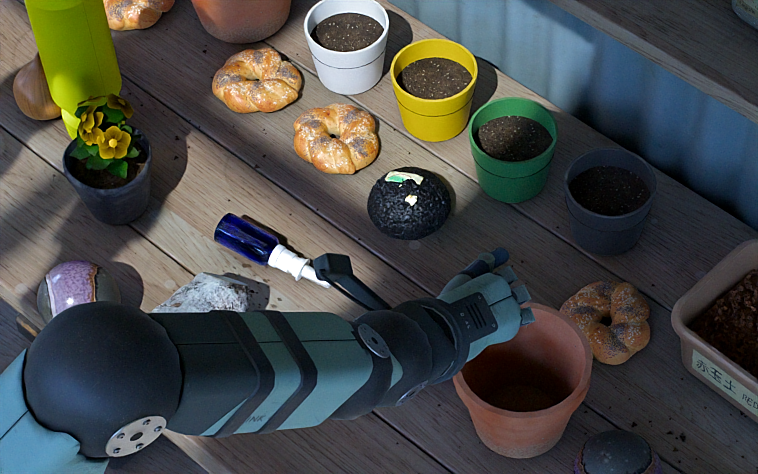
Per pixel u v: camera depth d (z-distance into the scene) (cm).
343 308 168.8
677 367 163.1
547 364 158.8
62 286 162.3
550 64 182.8
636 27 133.8
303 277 171.3
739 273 163.0
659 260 170.9
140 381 96.6
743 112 129.8
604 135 183.4
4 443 99.0
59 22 164.2
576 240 172.0
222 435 107.5
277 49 190.7
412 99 175.2
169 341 99.7
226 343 105.1
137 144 175.1
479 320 133.1
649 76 172.8
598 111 181.6
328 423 160.9
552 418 149.1
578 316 163.7
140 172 170.4
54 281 162.9
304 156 179.2
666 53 132.1
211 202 177.6
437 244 173.1
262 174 180.0
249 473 157.9
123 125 174.5
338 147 177.7
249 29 188.6
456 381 151.2
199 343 103.3
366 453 158.7
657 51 132.5
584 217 166.3
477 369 157.6
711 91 130.9
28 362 98.2
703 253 171.2
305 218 175.8
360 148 178.2
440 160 179.8
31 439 97.8
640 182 170.5
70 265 163.9
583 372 151.2
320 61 182.1
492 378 160.2
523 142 174.2
